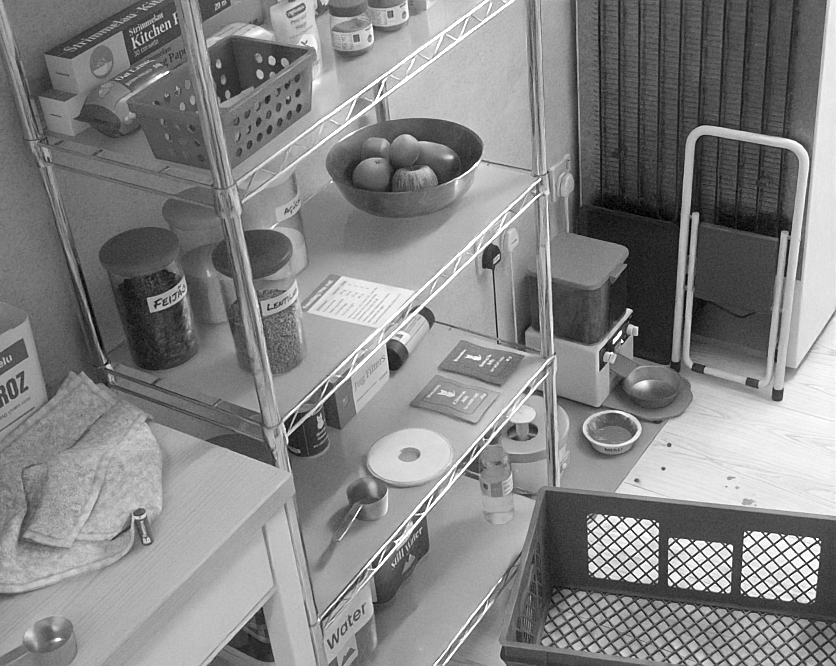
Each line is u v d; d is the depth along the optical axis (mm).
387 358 2463
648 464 2981
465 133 2259
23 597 1548
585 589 2686
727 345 3239
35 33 1739
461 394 2414
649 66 2932
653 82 2947
